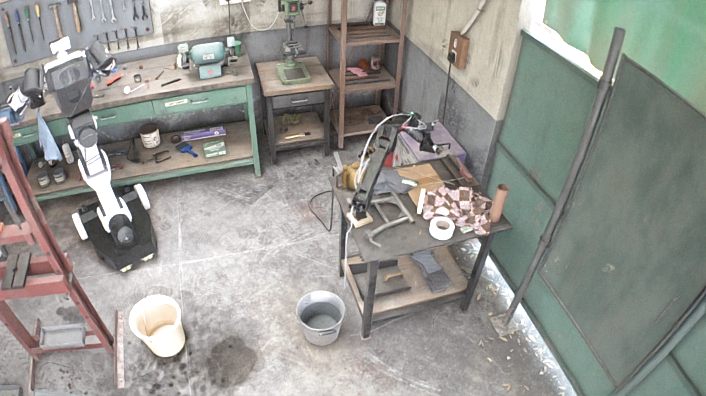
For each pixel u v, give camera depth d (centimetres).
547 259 202.8
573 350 207.3
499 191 199.2
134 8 294.7
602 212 162.5
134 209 291.4
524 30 209.0
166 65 313.4
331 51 373.1
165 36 320.6
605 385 181.8
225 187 339.4
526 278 219.1
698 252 115.4
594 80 168.9
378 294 239.2
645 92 130.8
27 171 338.8
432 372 225.6
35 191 299.4
